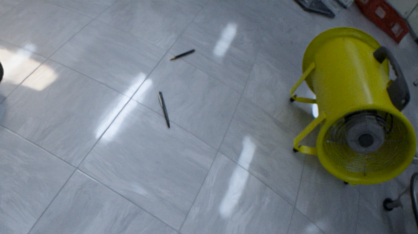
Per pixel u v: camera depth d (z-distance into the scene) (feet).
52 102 2.843
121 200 2.537
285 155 2.746
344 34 1.947
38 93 2.878
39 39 3.149
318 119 2.244
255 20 3.574
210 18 3.460
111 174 2.609
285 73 3.189
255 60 3.215
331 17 4.126
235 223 2.492
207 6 3.573
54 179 2.586
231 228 2.477
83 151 2.675
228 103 2.924
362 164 2.306
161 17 3.378
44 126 2.753
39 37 3.161
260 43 3.363
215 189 2.589
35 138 2.711
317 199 2.597
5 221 2.468
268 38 3.433
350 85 1.819
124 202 2.532
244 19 3.545
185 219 2.495
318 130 2.902
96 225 2.468
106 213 2.500
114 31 3.226
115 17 3.328
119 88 2.919
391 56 1.458
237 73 3.097
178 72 3.034
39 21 3.267
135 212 2.506
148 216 2.498
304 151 2.666
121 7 3.414
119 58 3.066
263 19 3.617
